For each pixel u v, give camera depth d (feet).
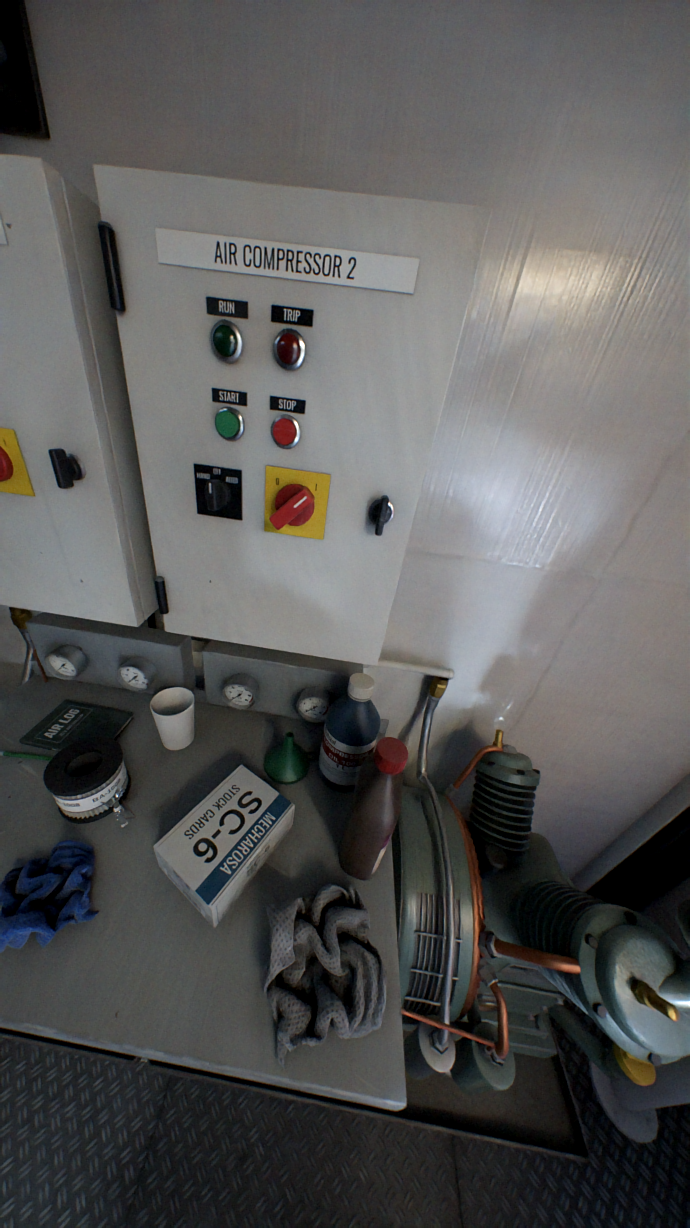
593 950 1.572
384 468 1.098
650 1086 2.716
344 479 1.129
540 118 1.301
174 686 2.186
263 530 1.250
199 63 1.325
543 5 1.181
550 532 2.061
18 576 1.482
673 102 1.250
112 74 1.363
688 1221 2.547
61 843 1.506
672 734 2.741
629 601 2.223
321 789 1.983
